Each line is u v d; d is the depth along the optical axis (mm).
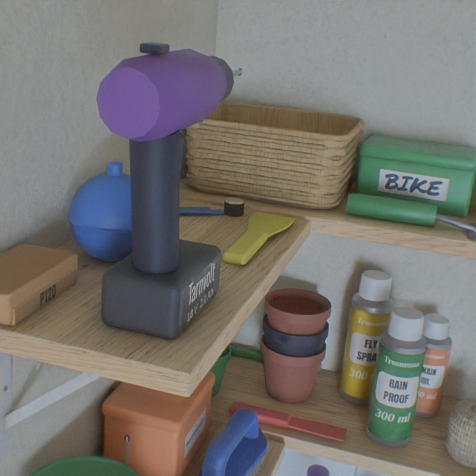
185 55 558
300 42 1085
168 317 568
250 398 1117
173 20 954
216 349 586
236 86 1135
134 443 907
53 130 716
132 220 576
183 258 616
